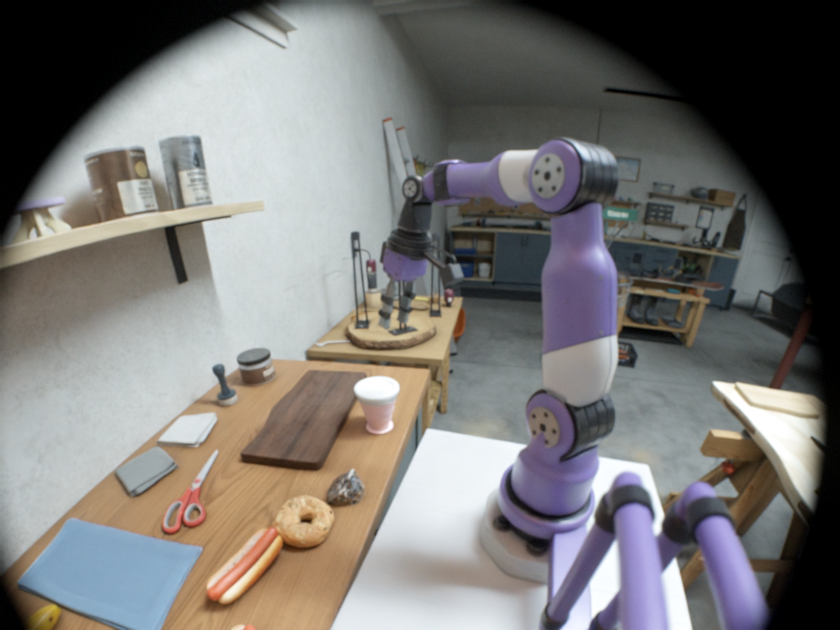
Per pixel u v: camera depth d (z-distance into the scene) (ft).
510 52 8.068
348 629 1.212
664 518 0.600
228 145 2.696
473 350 10.647
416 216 1.506
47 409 1.639
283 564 1.538
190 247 2.560
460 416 7.676
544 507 1.206
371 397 2.151
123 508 1.813
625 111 12.505
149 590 1.358
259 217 3.352
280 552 1.595
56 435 1.704
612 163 0.782
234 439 2.371
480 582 1.356
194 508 1.821
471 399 8.253
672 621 1.103
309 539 1.575
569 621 0.924
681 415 7.303
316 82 3.814
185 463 2.160
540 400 1.108
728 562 0.373
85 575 1.387
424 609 1.272
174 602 1.347
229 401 2.739
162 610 1.277
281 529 1.614
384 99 6.328
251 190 3.143
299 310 4.452
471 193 1.227
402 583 1.373
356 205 5.789
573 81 9.886
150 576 1.419
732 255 13.063
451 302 5.998
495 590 1.320
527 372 9.323
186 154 1.859
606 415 1.051
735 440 3.013
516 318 13.148
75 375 1.797
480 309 14.177
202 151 1.957
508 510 1.303
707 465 5.837
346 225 5.508
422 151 10.341
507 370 9.455
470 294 16.160
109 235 1.338
